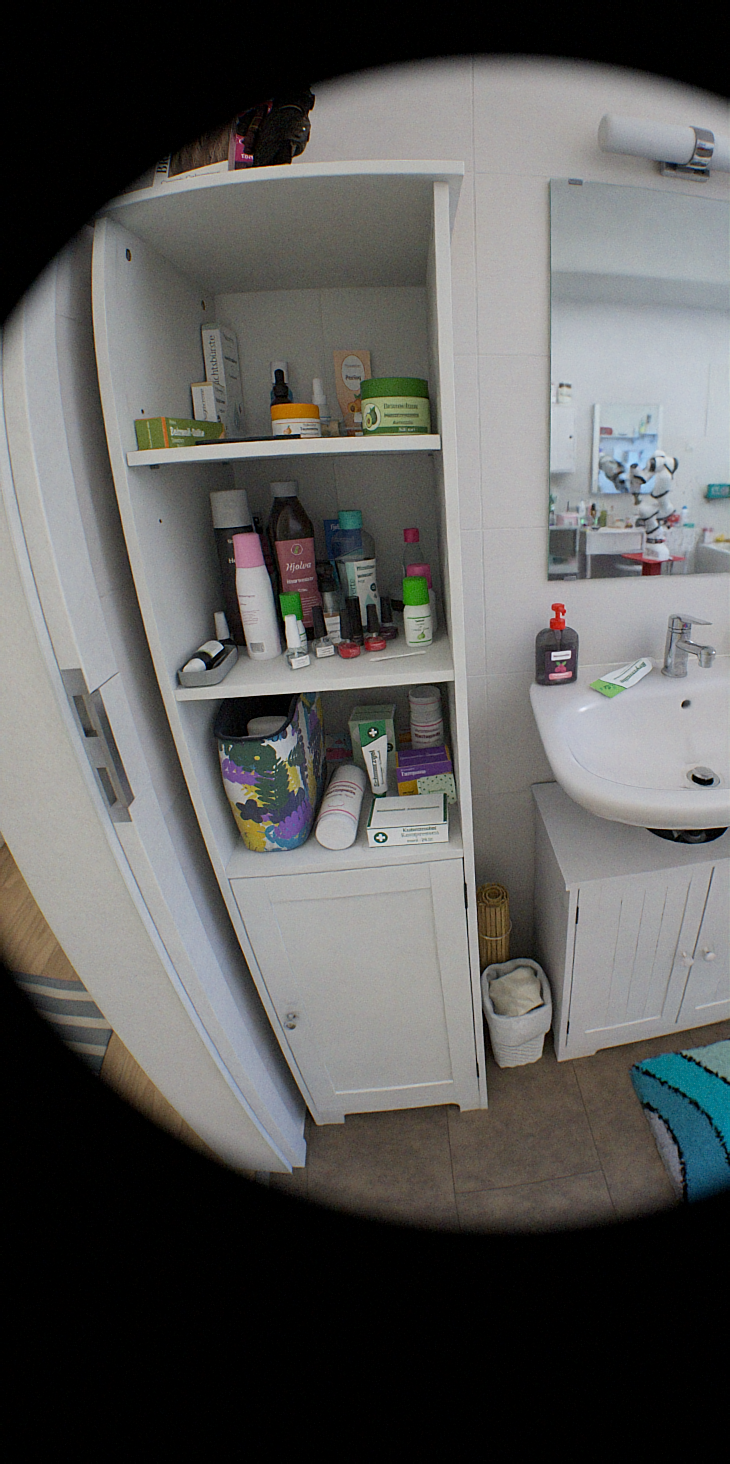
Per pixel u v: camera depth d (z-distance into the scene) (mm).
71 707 486
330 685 631
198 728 662
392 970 818
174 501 626
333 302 784
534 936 1321
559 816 1059
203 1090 704
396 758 867
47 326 400
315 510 892
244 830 715
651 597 1063
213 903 748
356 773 839
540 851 1164
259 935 746
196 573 687
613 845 975
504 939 1135
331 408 840
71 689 479
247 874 704
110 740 512
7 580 421
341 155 716
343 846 741
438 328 513
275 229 543
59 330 440
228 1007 708
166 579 599
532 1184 851
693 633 1108
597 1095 1028
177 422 555
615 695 958
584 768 771
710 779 966
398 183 463
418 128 717
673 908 980
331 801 758
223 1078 690
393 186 468
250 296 760
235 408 770
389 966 814
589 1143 929
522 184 773
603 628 1071
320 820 736
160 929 596
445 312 509
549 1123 974
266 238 565
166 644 591
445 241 485
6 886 1510
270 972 776
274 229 543
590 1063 1100
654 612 1076
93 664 493
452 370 529
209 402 672
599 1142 930
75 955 576
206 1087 701
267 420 830
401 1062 913
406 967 820
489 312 838
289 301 773
